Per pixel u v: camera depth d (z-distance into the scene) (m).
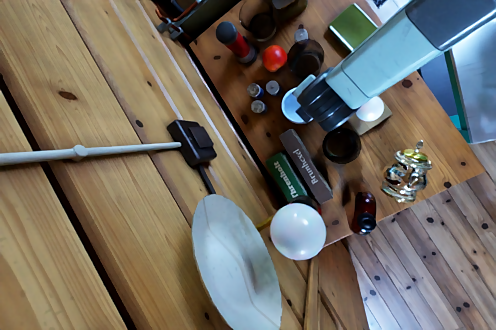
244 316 0.272
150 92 0.453
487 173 1.281
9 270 0.164
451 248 1.345
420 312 1.407
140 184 0.307
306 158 0.646
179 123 0.427
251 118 0.759
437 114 0.632
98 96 0.329
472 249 1.320
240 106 0.765
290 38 0.712
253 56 0.737
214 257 0.283
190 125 0.458
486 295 1.318
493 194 1.278
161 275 0.261
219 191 0.471
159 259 0.270
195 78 0.724
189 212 0.362
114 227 0.245
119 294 0.223
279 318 0.307
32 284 0.170
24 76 0.252
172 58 0.658
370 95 0.331
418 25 0.260
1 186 0.185
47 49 0.298
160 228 0.296
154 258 0.265
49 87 0.271
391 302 1.443
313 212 0.274
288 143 0.656
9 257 0.167
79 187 0.237
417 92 0.640
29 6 0.312
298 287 0.539
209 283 0.246
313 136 0.715
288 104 0.712
